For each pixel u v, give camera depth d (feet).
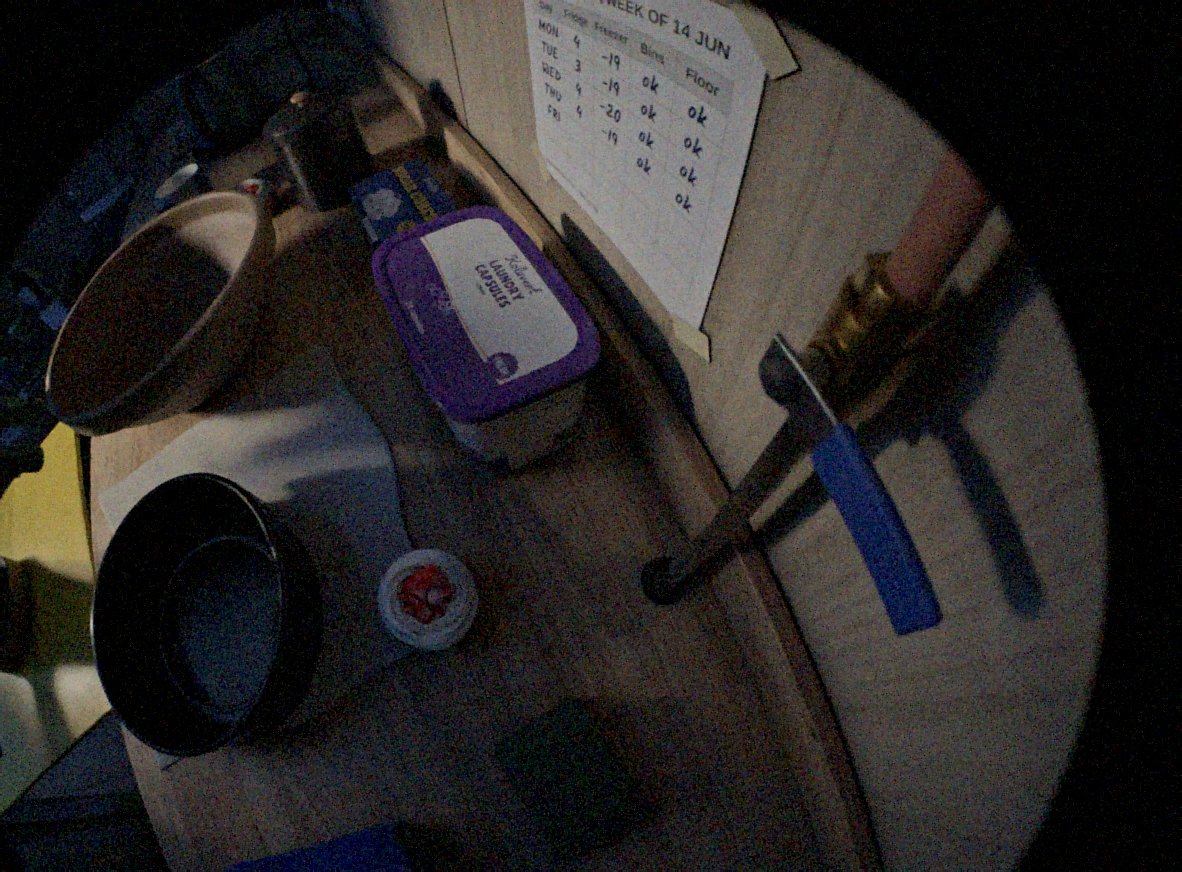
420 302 1.044
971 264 0.281
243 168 1.942
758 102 0.398
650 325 1.062
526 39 0.736
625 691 1.180
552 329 0.996
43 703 1.400
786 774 1.089
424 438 1.384
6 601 1.371
